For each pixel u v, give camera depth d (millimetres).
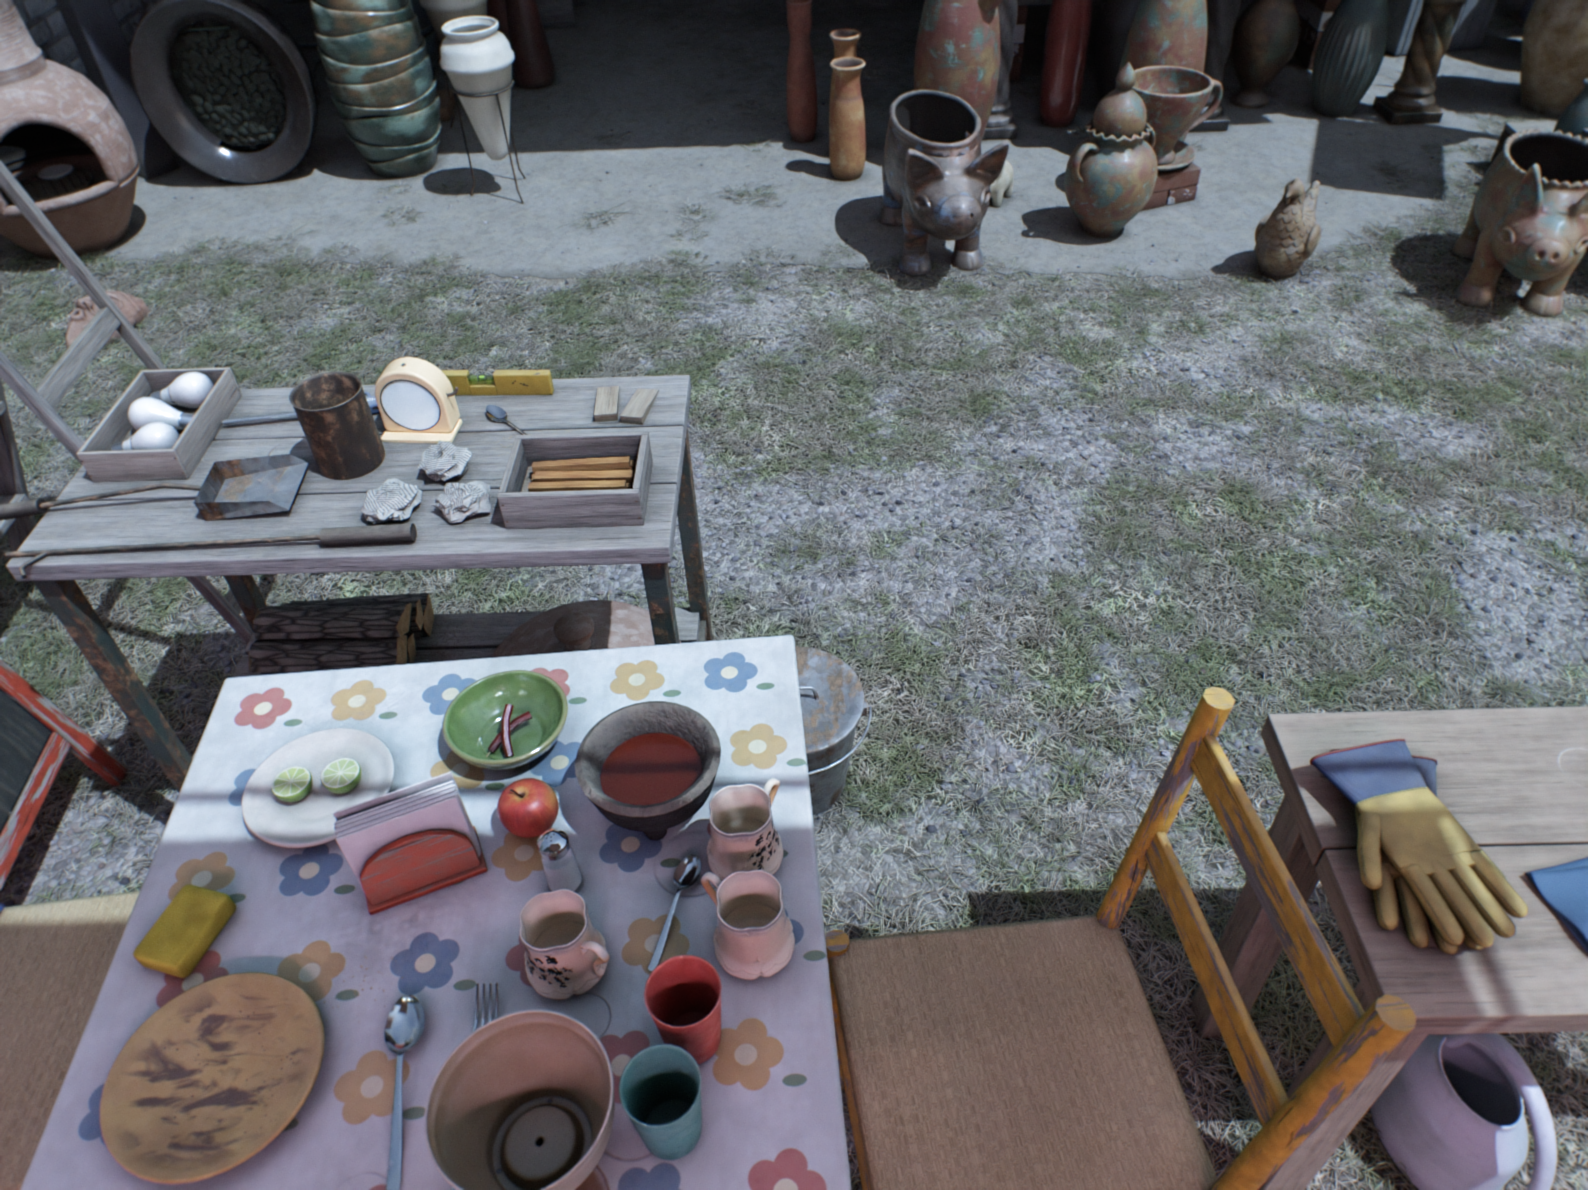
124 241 4127
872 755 2252
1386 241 3734
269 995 1127
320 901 1222
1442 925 1143
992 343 3390
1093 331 3419
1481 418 2992
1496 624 2462
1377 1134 1698
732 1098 1051
